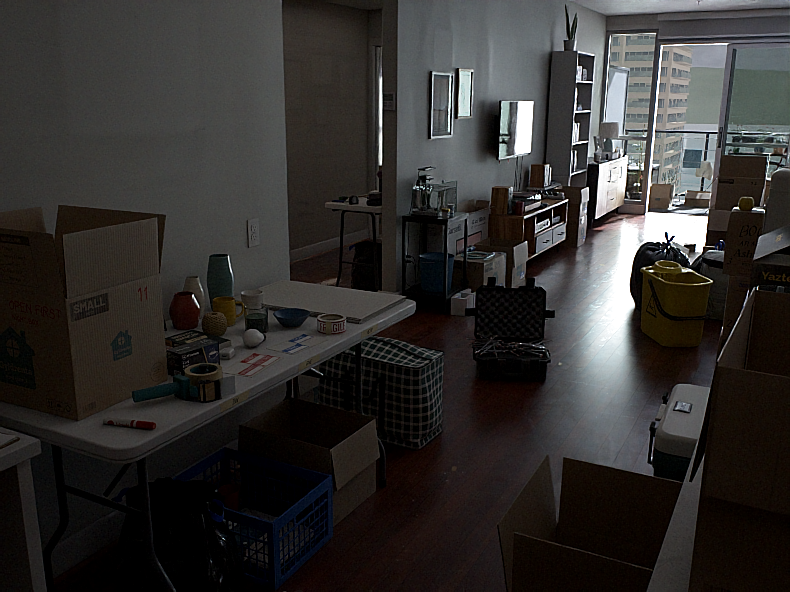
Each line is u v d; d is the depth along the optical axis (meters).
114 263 1.912
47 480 2.377
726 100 9.593
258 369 2.235
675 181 11.225
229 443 3.153
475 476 3.140
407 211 5.613
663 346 4.814
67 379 1.852
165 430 1.830
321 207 7.499
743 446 0.863
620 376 4.286
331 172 7.580
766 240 1.906
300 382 3.602
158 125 2.598
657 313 4.850
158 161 2.619
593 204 9.020
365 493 2.941
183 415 1.913
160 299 2.081
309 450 2.710
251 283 3.159
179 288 2.787
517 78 7.329
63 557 2.453
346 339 2.538
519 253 6.310
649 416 3.748
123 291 1.955
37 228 2.197
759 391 0.846
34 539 1.741
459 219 5.489
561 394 4.019
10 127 2.117
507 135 6.861
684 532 1.098
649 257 5.429
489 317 4.453
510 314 4.455
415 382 3.289
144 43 2.500
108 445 1.746
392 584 2.439
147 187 2.589
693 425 2.618
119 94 2.436
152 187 2.609
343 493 2.792
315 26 7.031
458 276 5.824
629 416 3.746
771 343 1.219
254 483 2.817
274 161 3.192
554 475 3.153
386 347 3.446
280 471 2.741
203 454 3.024
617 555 1.585
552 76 8.115
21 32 2.111
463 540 2.685
